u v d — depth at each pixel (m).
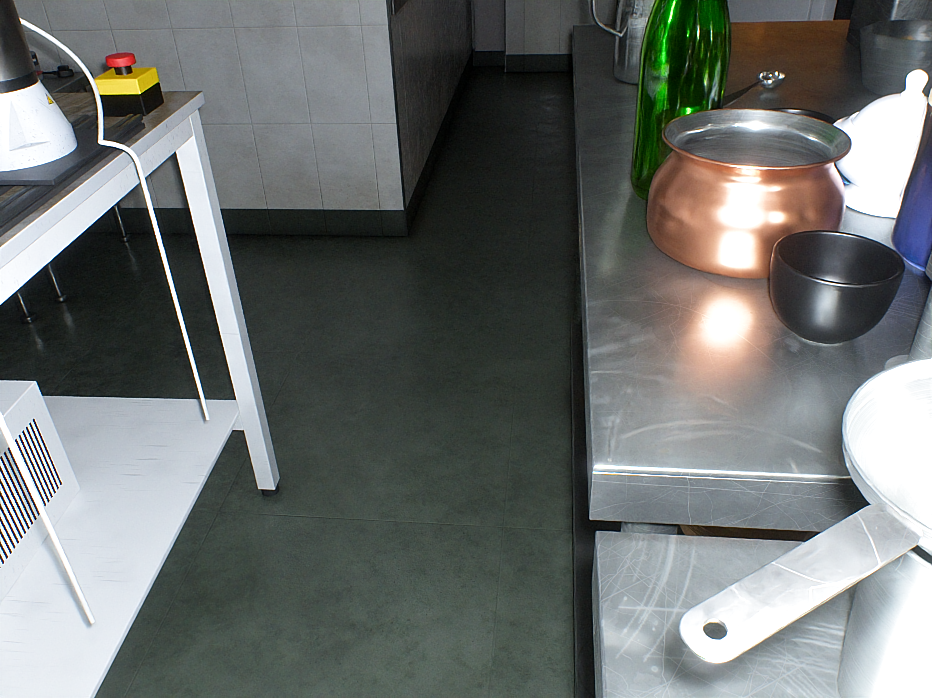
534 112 3.883
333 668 1.326
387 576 1.486
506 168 3.255
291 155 2.619
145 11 2.413
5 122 0.881
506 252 2.607
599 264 0.677
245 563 1.526
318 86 2.482
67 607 1.169
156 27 2.436
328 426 1.872
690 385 0.527
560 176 3.157
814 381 0.526
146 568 1.226
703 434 0.484
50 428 1.294
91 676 1.070
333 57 2.427
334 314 2.311
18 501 1.216
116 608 1.164
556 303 2.315
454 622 1.394
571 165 3.255
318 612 1.423
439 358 2.096
